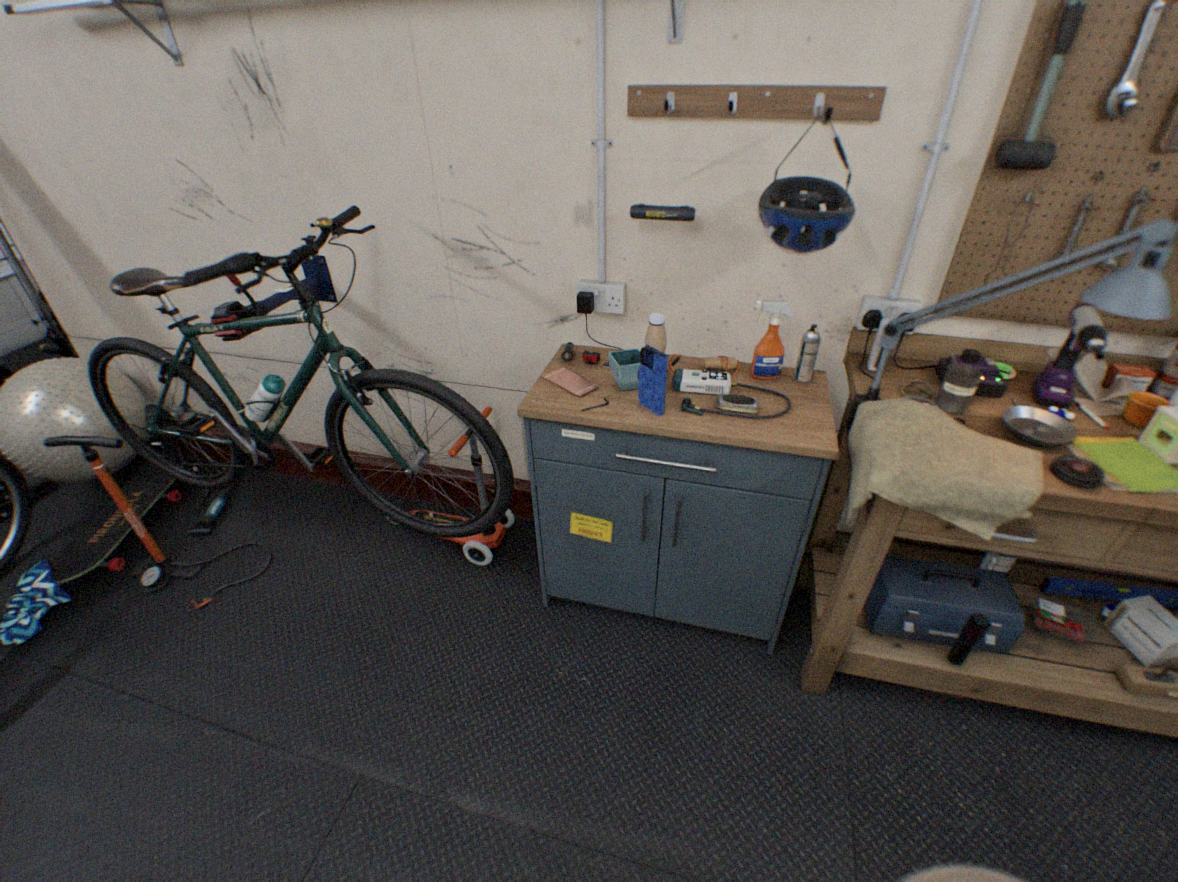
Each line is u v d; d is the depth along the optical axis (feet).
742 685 5.528
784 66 4.081
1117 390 4.265
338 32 4.756
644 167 4.753
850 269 4.778
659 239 5.072
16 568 6.931
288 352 7.136
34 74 5.765
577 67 4.447
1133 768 4.717
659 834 4.463
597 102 4.498
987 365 4.438
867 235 4.589
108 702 5.434
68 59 5.560
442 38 4.577
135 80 5.506
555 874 4.247
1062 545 3.759
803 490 4.498
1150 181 3.789
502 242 5.494
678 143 4.576
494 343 6.208
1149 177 3.778
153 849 4.373
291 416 7.839
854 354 5.070
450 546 7.182
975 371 4.166
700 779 4.807
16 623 5.992
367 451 7.827
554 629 6.120
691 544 5.180
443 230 5.586
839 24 3.851
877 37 3.834
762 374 4.995
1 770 4.861
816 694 5.406
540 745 5.081
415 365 6.694
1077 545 3.728
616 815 4.587
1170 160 3.689
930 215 4.378
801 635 5.986
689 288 5.261
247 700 5.463
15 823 4.500
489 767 4.925
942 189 4.254
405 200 5.507
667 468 4.741
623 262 5.287
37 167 6.493
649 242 5.112
